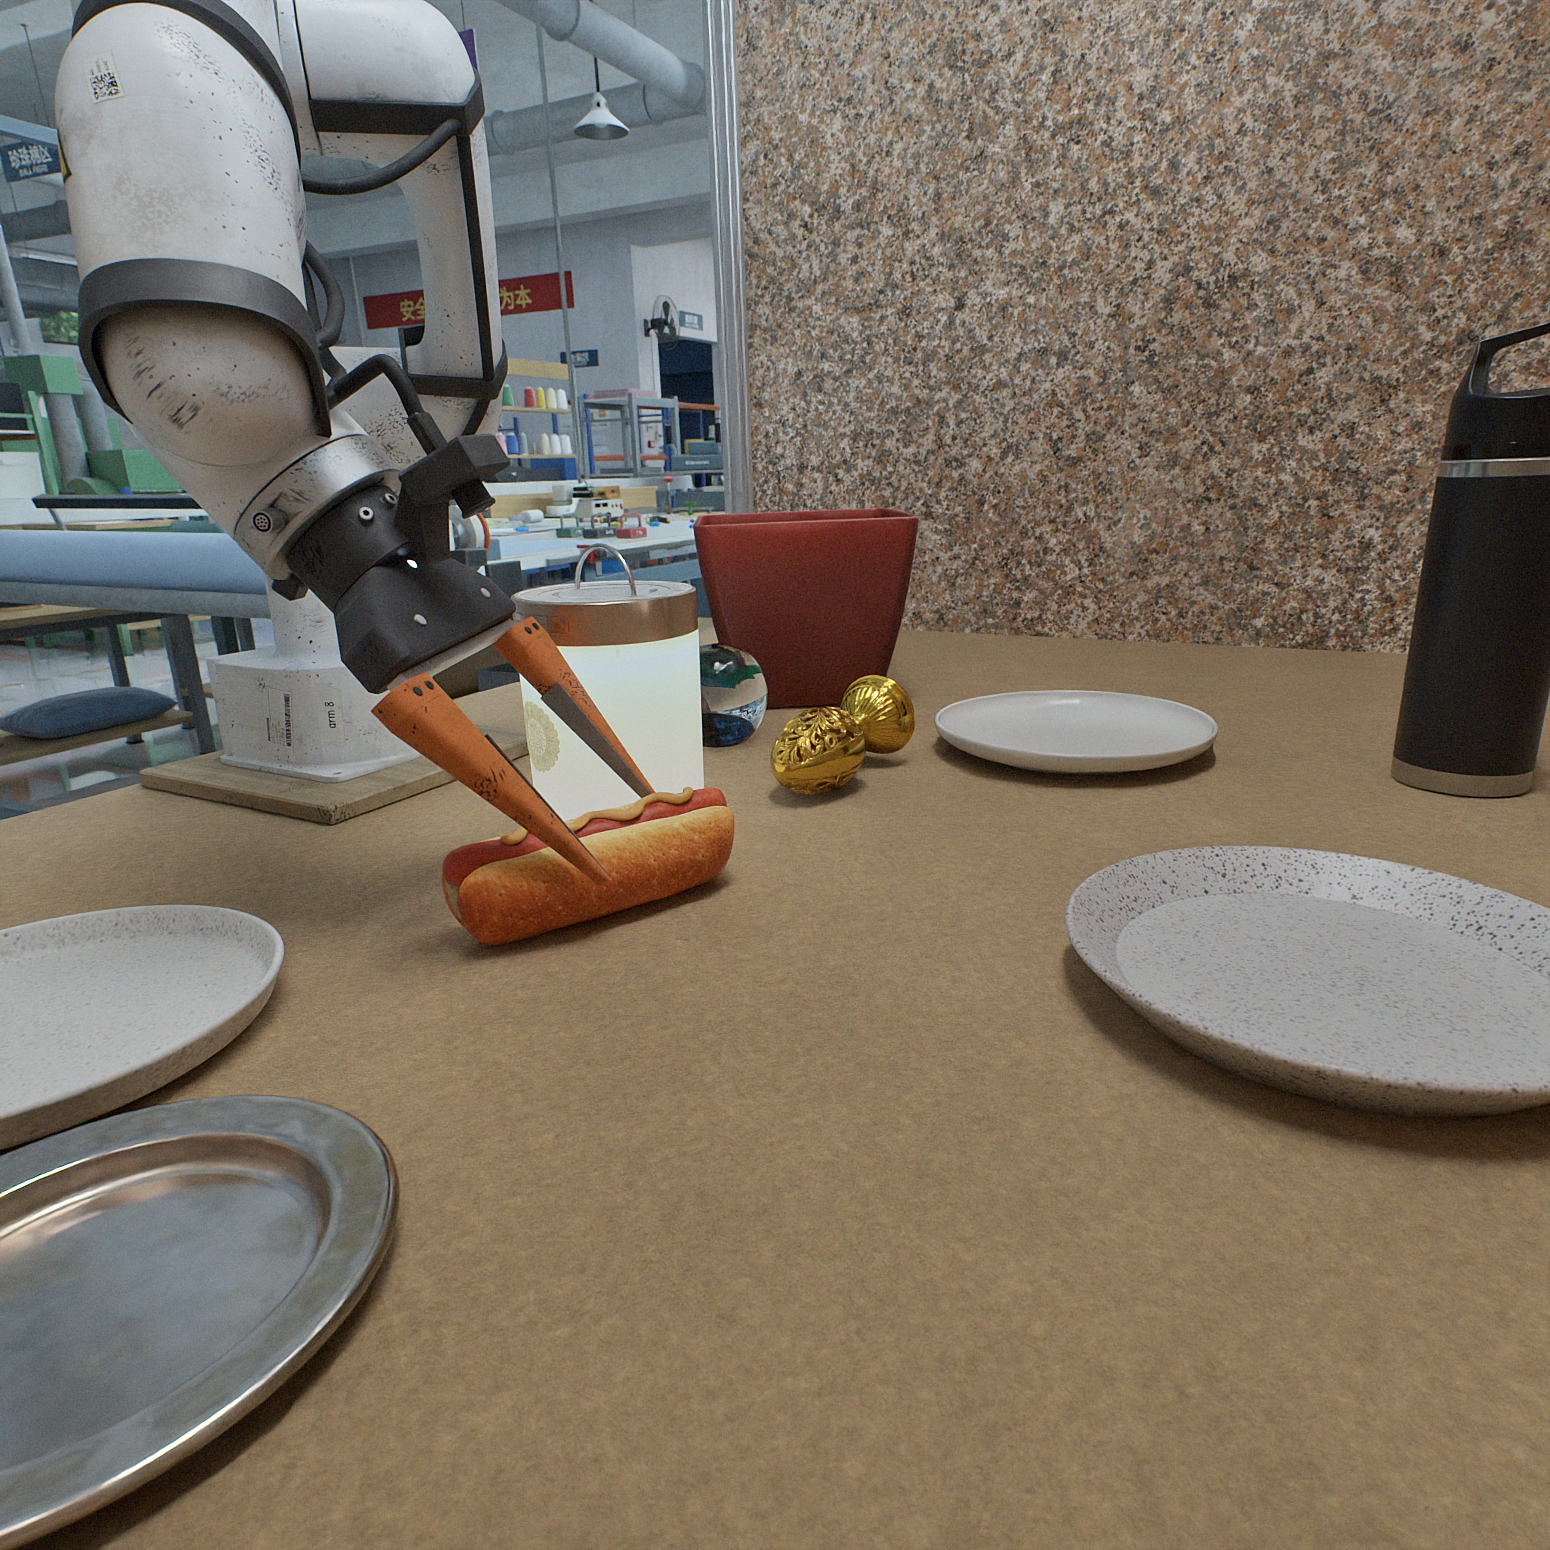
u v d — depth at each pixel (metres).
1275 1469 0.225
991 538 1.247
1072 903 0.440
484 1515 0.220
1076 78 1.081
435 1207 0.309
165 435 0.405
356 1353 0.261
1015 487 1.217
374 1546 0.215
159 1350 0.263
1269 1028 0.372
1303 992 0.396
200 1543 0.218
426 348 0.690
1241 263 1.051
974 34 1.118
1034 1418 0.237
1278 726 0.810
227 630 3.623
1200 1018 0.380
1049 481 1.196
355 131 0.564
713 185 1.274
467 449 0.439
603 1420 0.240
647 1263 0.285
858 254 1.238
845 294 1.258
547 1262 0.287
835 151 1.220
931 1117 0.343
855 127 1.202
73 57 0.394
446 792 0.710
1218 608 1.144
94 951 0.470
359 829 0.641
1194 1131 0.333
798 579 0.863
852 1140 0.332
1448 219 0.966
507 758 0.456
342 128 0.562
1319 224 1.013
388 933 0.494
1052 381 1.167
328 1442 0.238
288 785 0.694
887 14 1.155
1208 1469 0.225
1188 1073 0.363
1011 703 0.847
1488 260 0.960
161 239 0.387
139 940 0.480
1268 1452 0.229
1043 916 0.489
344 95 0.553
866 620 0.882
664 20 7.098
